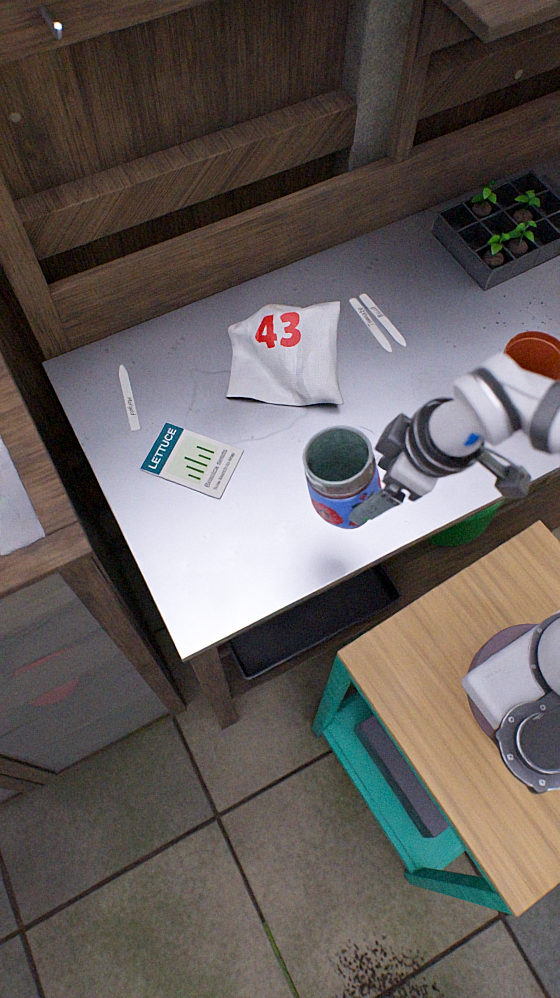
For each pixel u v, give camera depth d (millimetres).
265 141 1027
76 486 1441
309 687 1720
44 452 727
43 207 958
